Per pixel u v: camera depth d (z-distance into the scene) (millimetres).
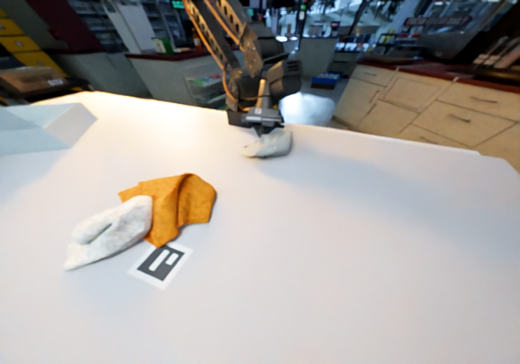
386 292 215
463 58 1447
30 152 458
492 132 1094
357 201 326
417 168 401
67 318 197
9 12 1894
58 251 256
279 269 235
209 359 172
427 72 1263
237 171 395
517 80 950
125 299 210
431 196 335
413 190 347
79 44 2039
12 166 412
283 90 320
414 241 265
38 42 2146
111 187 357
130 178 378
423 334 185
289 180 371
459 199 329
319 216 301
